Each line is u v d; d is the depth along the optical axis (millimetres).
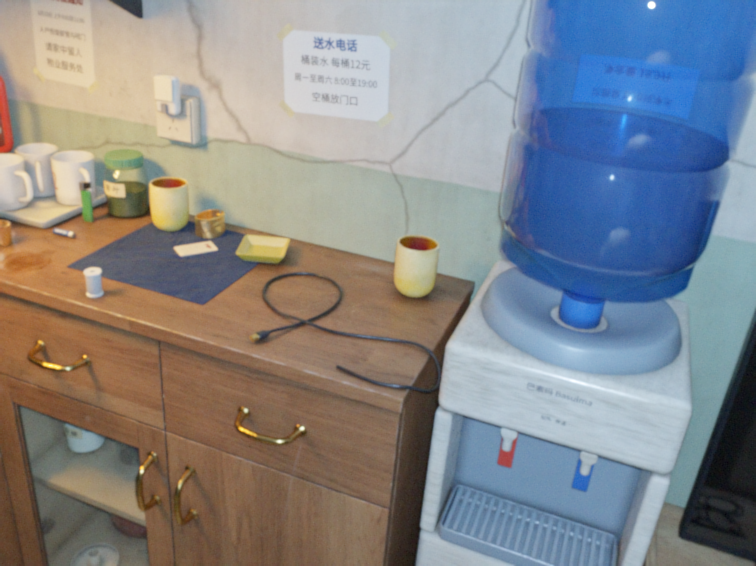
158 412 1141
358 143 1251
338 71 1211
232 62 1280
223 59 1284
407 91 1180
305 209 1345
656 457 867
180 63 1321
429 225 1262
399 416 963
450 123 1175
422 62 1152
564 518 1077
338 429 1011
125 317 1067
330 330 1067
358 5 1154
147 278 1180
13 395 1269
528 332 905
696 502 1104
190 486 1184
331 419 1009
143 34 1326
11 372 1245
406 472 1088
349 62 1197
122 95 1399
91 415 1208
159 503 1228
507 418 925
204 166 1392
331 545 1112
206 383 1074
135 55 1351
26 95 1490
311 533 1118
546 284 1051
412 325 1109
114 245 1285
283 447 1066
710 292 1125
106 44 1365
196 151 1385
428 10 1116
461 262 1267
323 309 1133
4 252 1229
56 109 1475
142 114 1399
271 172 1341
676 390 857
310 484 1076
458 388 935
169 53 1321
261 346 1021
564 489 1056
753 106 1001
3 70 1487
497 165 1173
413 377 980
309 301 1153
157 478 1208
